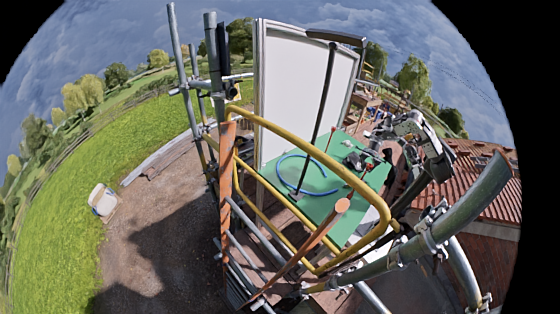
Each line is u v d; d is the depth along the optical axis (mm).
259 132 639
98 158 7183
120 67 46470
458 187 621
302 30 327
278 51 402
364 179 802
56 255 3250
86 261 3377
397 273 1046
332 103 861
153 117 9767
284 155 917
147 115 10363
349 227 625
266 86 511
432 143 235
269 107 603
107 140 8695
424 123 242
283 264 506
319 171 835
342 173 295
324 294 1065
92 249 3686
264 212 1546
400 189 1699
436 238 132
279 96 585
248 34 31636
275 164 869
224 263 1314
